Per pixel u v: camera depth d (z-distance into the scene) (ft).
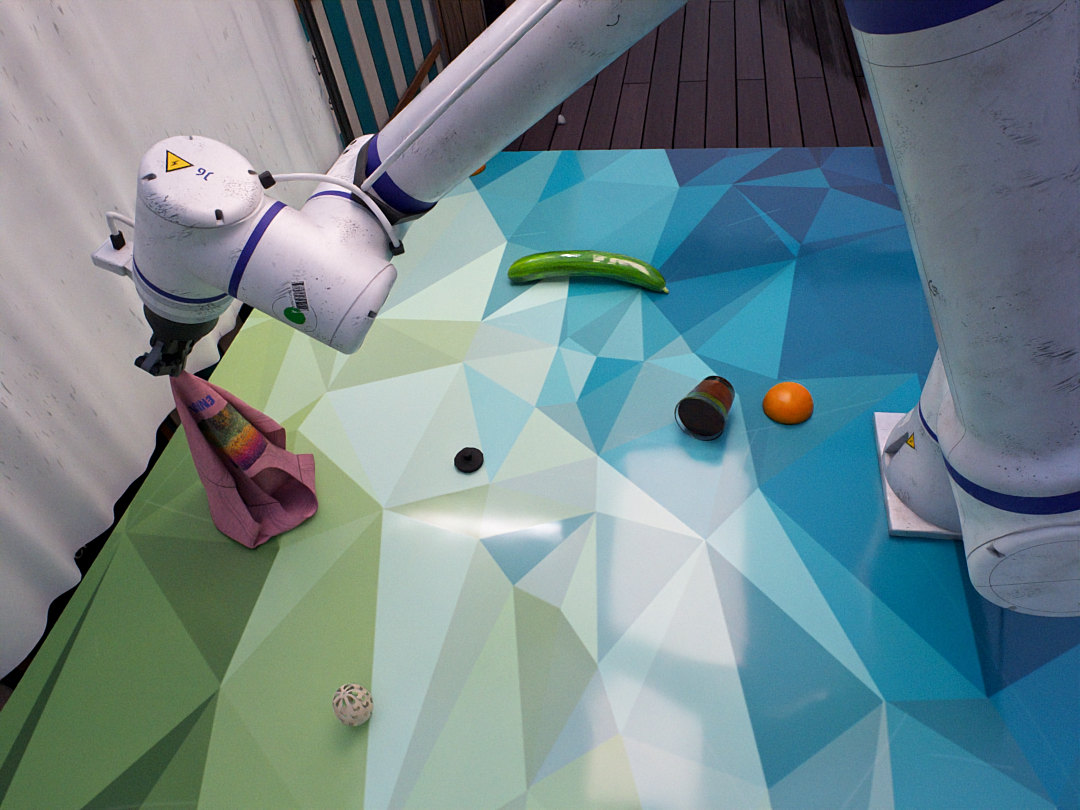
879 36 1.348
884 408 3.590
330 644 3.082
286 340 4.421
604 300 4.346
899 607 2.920
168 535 3.550
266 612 3.214
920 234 1.653
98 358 3.589
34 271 3.207
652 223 4.801
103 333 3.630
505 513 3.425
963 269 1.622
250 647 3.111
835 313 4.065
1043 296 1.605
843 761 2.573
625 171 5.251
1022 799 2.430
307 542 3.436
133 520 3.634
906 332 3.911
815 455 3.451
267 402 4.085
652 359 3.982
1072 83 1.332
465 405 3.907
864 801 2.482
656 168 5.234
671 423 3.673
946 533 3.058
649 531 3.278
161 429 4.399
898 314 4.007
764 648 2.872
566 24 1.883
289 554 3.402
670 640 2.935
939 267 1.672
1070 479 1.919
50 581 3.318
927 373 3.707
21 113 3.087
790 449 3.489
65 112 3.237
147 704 2.989
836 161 5.053
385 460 3.715
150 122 3.823
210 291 2.341
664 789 2.578
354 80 6.694
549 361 4.057
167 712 2.958
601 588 3.119
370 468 3.691
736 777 2.578
